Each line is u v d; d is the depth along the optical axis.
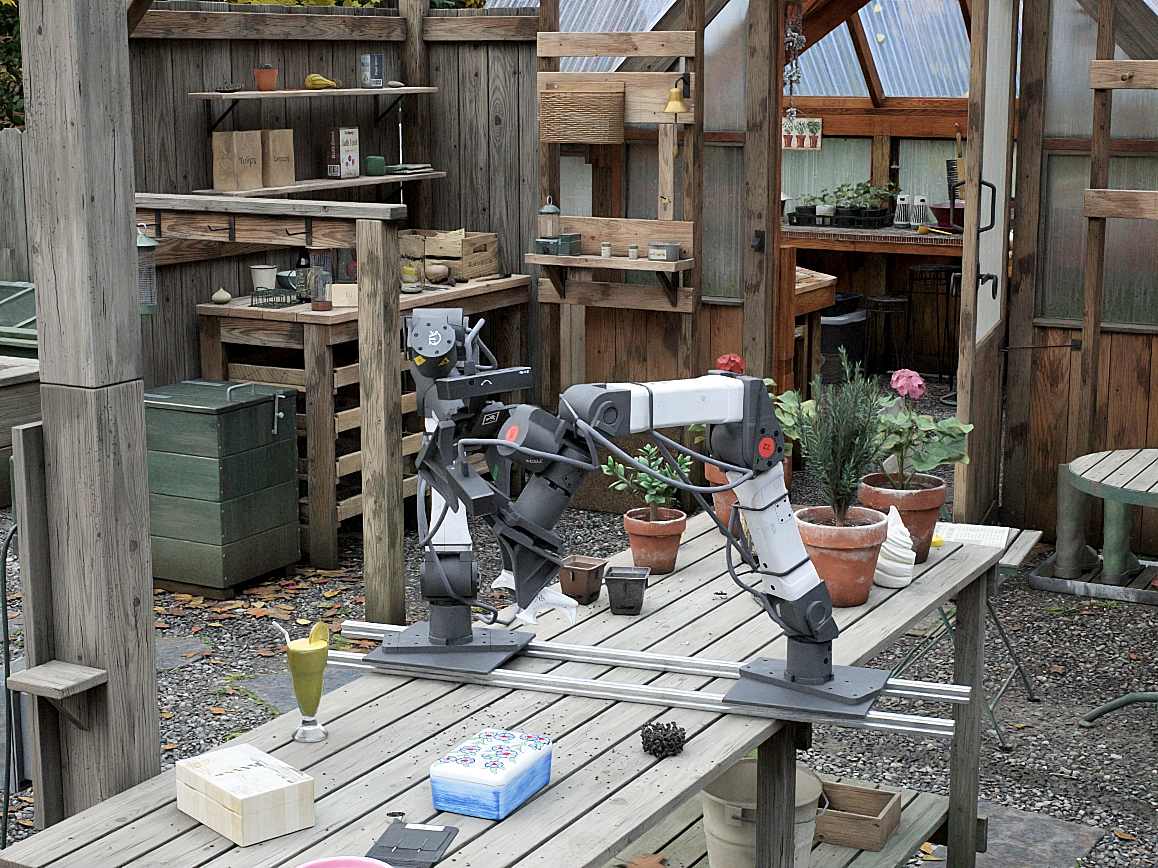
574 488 2.366
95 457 2.277
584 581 3.129
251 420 6.042
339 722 2.596
